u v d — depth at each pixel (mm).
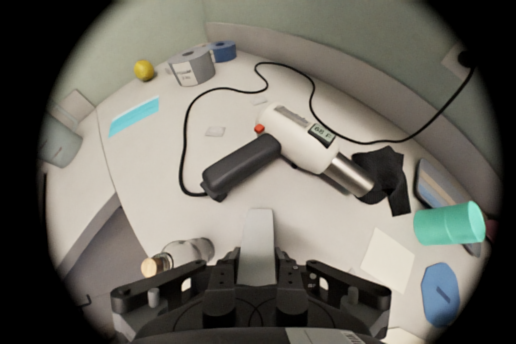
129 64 330
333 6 200
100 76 271
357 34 221
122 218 257
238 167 159
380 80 253
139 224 170
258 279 95
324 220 189
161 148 233
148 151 229
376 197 203
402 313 123
